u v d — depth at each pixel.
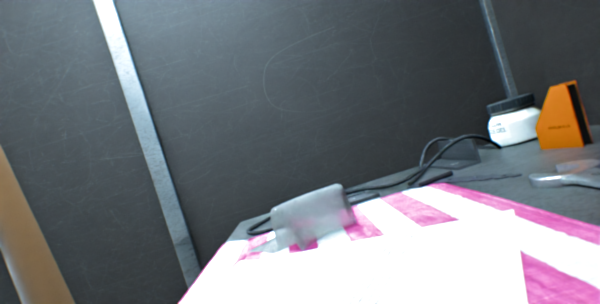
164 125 1.030
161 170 1.018
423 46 1.013
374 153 1.025
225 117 1.027
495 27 0.992
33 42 1.026
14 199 1.024
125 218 1.041
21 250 1.013
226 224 1.038
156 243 1.042
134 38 1.022
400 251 0.400
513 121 0.788
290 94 1.022
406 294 0.304
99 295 1.050
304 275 0.418
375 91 1.019
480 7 1.007
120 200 1.039
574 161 0.489
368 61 1.016
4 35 1.027
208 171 1.033
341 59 1.017
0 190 1.013
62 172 1.039
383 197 0.693
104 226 1.043
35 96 1.032
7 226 1.010
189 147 1.031
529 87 0.941
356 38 1.014
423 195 0.613
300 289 0.381
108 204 1.040
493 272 0.294
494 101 1.016
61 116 1.033
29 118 1.034
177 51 1.022
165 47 1.022
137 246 1.043
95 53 1.025
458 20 1.009
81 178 1.039
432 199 0.571
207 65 1.022
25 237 1.019
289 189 1.032
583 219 0.342
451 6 1.008
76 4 1.021
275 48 1.018
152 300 1.049
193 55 1.022
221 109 1.026
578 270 0.262
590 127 0.734
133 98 1.011
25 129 1.036
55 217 1.044
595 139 0.625
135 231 1.042
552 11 0.792
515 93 0.997
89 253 1.046
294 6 1.013
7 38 1.027
